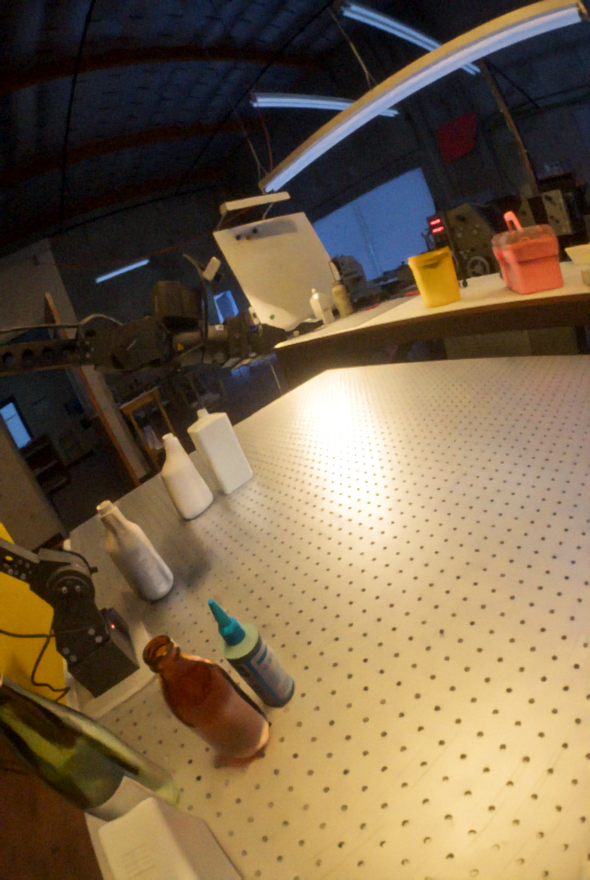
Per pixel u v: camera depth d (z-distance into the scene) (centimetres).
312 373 229.4
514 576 35.2
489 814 15.3
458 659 29.9
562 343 200.1
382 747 25.0
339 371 155.7
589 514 36.2
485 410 72.5
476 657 29.1
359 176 601.8
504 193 416.9
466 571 39.4
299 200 749.7
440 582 39.9
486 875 10.7
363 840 17.4
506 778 17.4
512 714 22.2
